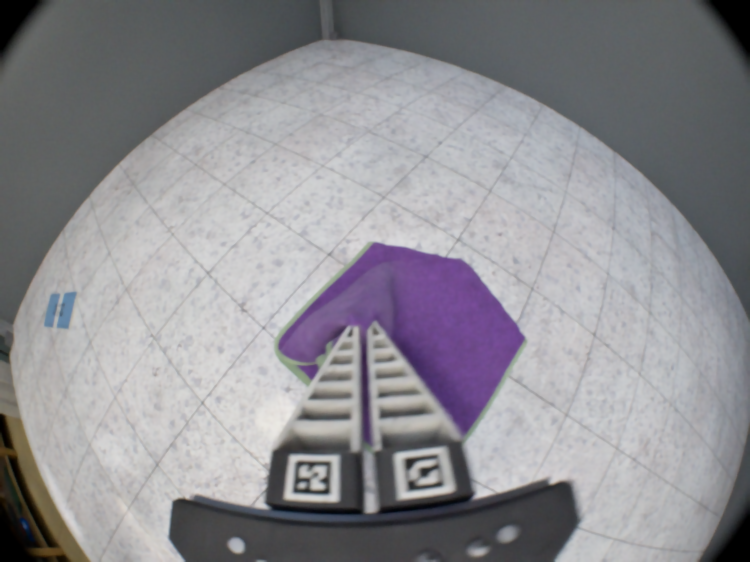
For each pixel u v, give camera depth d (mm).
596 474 192
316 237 314
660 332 260
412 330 263
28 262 261
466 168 369
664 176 373
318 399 124
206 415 226
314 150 382
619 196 373
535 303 282
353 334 167
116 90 296
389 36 578
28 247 251
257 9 423
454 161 375
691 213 354
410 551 53
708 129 187
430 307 272
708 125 181
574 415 226
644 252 320
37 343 229
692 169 289
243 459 210
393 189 347
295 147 386
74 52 134
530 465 207
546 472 202
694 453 161
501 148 397
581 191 367
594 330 266
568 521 50
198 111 470
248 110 449
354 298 196
